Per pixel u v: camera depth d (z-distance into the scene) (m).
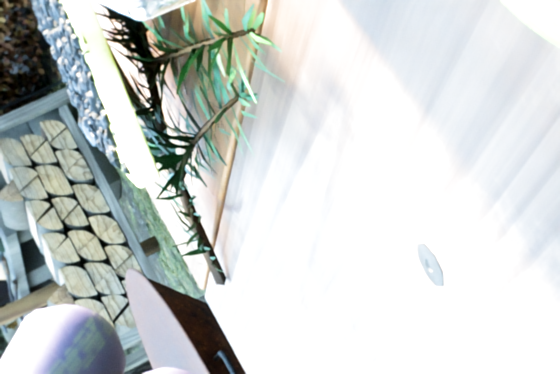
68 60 0.416
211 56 0.355
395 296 0.340
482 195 0.264
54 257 4.127
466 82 0.249
